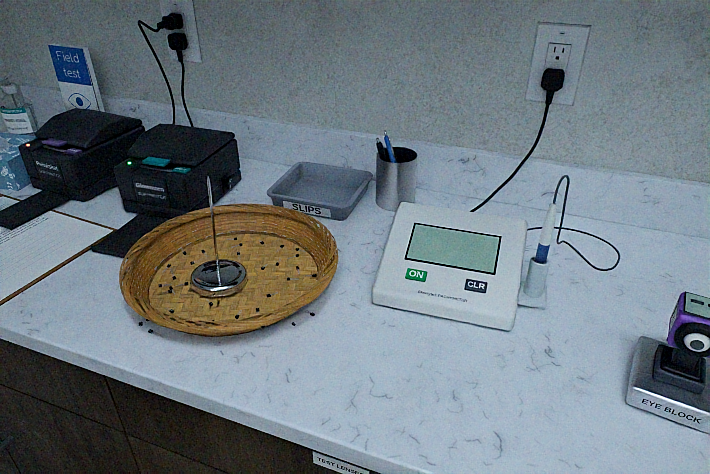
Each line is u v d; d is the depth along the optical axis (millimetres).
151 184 893
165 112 1170
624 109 846
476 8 851
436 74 929
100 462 866
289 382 624
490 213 952
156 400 694
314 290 740
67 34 1189
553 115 891
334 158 1068
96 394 749
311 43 985
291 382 624
